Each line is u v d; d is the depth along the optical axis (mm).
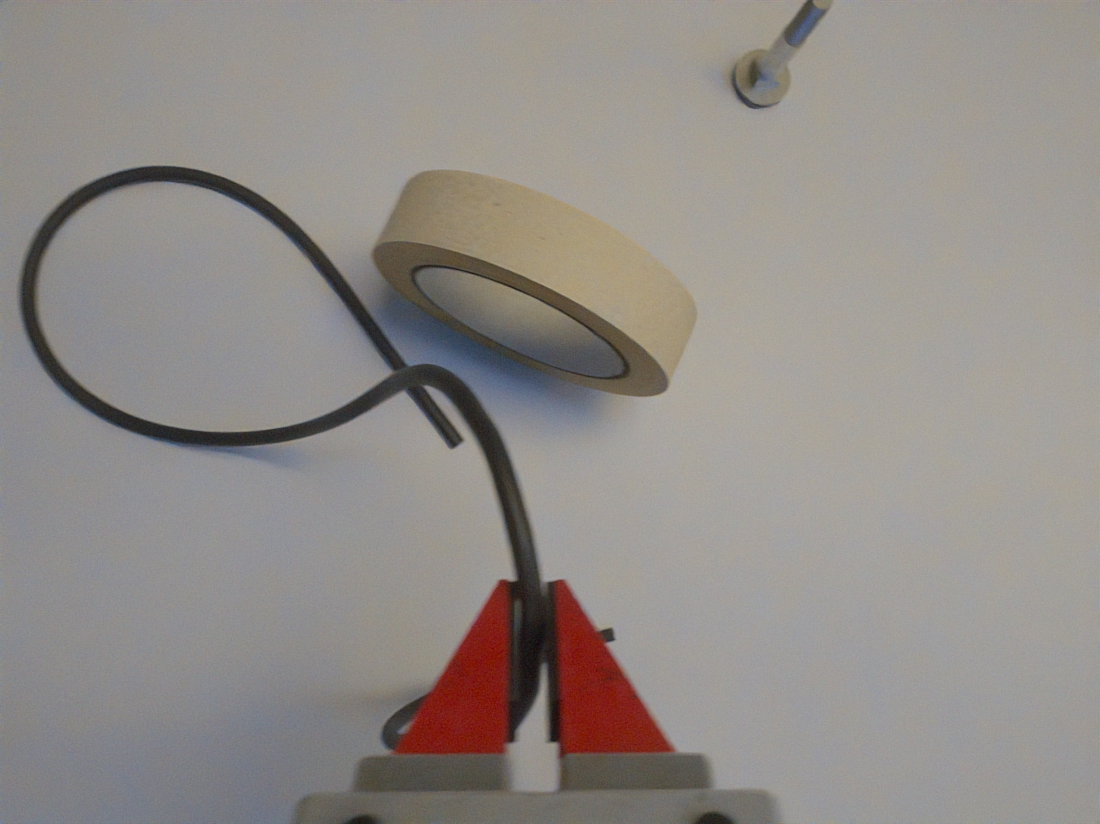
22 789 333
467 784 152
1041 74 432
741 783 372
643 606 374
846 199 409
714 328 393
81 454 349
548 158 390
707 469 385
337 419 305
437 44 389
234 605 351
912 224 412
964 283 413
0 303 351
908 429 401
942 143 419
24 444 346
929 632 391
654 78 402
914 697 387
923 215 414
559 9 399
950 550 397
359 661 355
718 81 406
